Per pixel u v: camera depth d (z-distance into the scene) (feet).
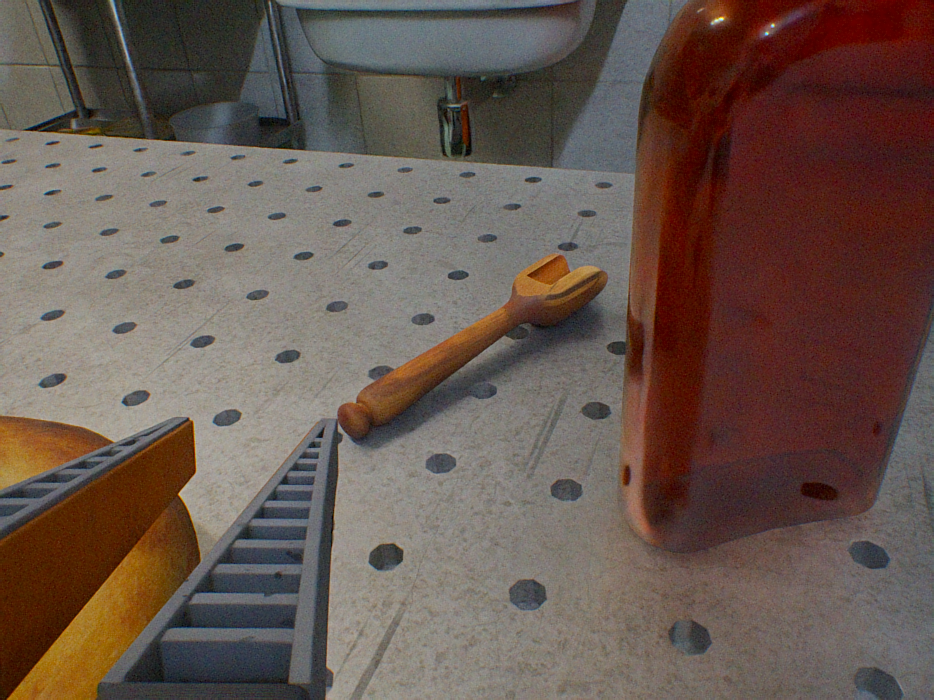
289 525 0.372
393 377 1.064
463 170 1.898
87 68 5.684
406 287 1.407
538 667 0.742
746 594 0.798
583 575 0.832
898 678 0.710
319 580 0.313
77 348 1.299
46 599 0.391
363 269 1.479
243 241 1.624
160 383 1.195
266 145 4.814
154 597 0.694
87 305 1.427
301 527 0.371
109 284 1.494
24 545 0.371
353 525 0.915
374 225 1.651
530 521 0.903
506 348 1.216
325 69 5.005
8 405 1.170
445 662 0.753
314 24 3.580
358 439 1.049
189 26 5.189
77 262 1.588
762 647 0.745
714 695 0.707
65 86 5.848
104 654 0.636
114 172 2.052
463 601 0.813
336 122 5.187
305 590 0.298
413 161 1.976
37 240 1.699
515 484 0.956
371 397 1.038
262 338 1.288
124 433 1.094
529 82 4.579
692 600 0.796
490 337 1.156
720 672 0.726
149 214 1.785
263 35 5.030
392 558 0.902
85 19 5.455
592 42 4.331
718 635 0.759
